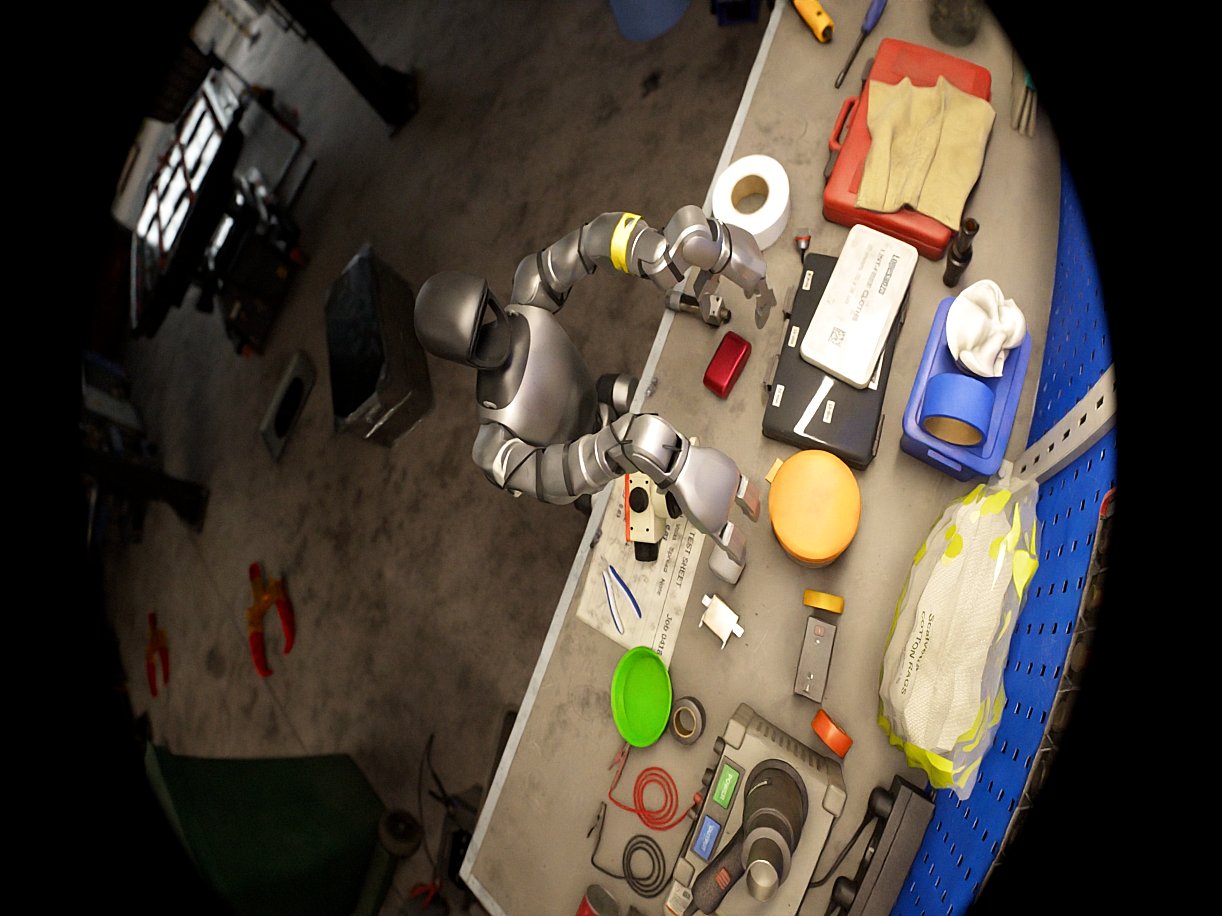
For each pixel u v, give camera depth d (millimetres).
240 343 3279
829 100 935
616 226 708
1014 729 423
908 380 764
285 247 3261
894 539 725
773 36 1030
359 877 1855
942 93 745
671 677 830
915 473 730
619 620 880
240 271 3166
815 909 652
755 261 657
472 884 901
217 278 3191
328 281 3263
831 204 837
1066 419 493
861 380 726
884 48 841
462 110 3003
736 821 613
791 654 755
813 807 577
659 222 2126
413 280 2811
